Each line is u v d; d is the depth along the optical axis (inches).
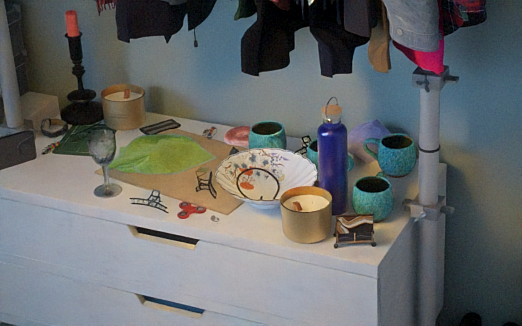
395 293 116.15
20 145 128.00
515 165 124.22
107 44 138.82
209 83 135.38
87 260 124.69
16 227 126.77
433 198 115.12
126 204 120.86
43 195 123.11
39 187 124.54
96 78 141.78
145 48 136.84
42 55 143.57
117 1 114.10
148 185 123.59
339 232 111.46
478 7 99.00
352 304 112.88
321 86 129.47
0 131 133.49
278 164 122.64
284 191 120.32
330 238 113.89
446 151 126.79
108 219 120.77
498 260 130.31
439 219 126.16
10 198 125.11
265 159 123.00
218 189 122.28
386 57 104.69
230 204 119.67
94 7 137.18
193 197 121.14
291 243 113.45
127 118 133.38
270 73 131.40
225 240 115.69
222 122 137.11
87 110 136.22
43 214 124.26
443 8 102.49
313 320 115.76
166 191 122.39
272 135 124.45
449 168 127.58
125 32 115.09
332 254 111.56
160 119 136.52
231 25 130.67
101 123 136.29
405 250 116.80
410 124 127.09
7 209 126.09
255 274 116.14
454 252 132.17
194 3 108.05
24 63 142.40
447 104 124.22
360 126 126.39
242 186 120.64
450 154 126.76
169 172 125.15
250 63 108.91
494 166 125.27
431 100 110.12
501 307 132.94
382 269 111.10
